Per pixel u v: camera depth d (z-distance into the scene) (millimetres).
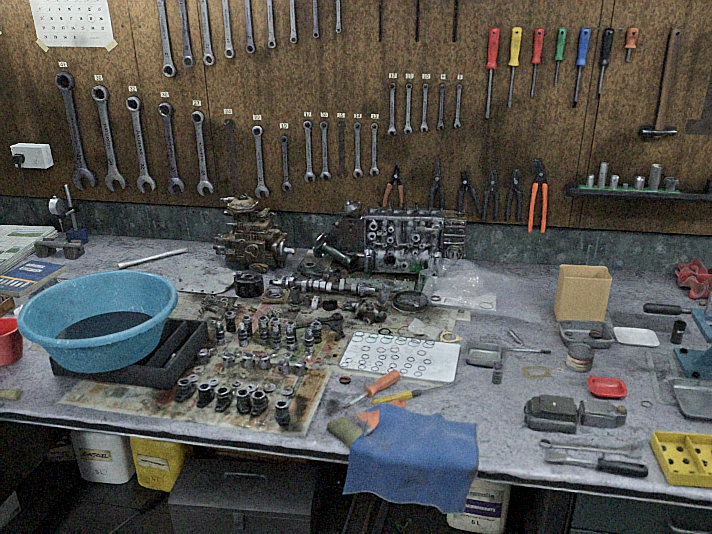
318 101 2038
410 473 1327
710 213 1963
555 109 1914
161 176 2262
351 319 1833
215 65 2049
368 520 2030
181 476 2017
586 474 1272
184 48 2026
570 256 2128
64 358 1464
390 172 2097
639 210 2000
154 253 2276
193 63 2044
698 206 1961
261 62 2017
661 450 1286
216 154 2185
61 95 2195
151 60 2081
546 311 1867
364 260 2083
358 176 2124
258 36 1983
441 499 1339
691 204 1962
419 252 2045
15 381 1578
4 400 1509
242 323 1692
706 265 2055
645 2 1747
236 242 2095
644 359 1636
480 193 2072
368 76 1974
